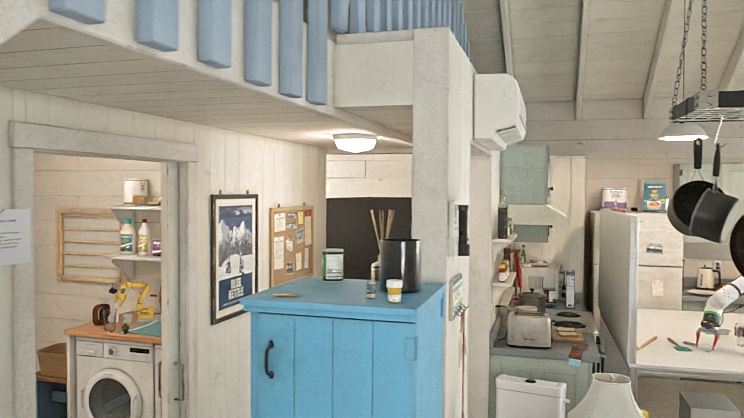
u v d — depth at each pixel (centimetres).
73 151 203.2
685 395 404.1
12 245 180.4
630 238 359.7
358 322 169.7
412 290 187.7
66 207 487.9
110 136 220.0
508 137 307.3
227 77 147.7
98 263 478.9
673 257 537.6
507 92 269.9
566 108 632.6
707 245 598.2
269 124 279.2
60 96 197.5
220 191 297.2
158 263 465.1
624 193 585.3
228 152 304.7
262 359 178.2
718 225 195.8
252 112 236.3
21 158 183.3
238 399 317.9
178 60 128.3
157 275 465.6
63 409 484.0
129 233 447.9
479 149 304.0
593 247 562.9
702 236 202.5
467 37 564.9
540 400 334.2
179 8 128.3
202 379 284.5
